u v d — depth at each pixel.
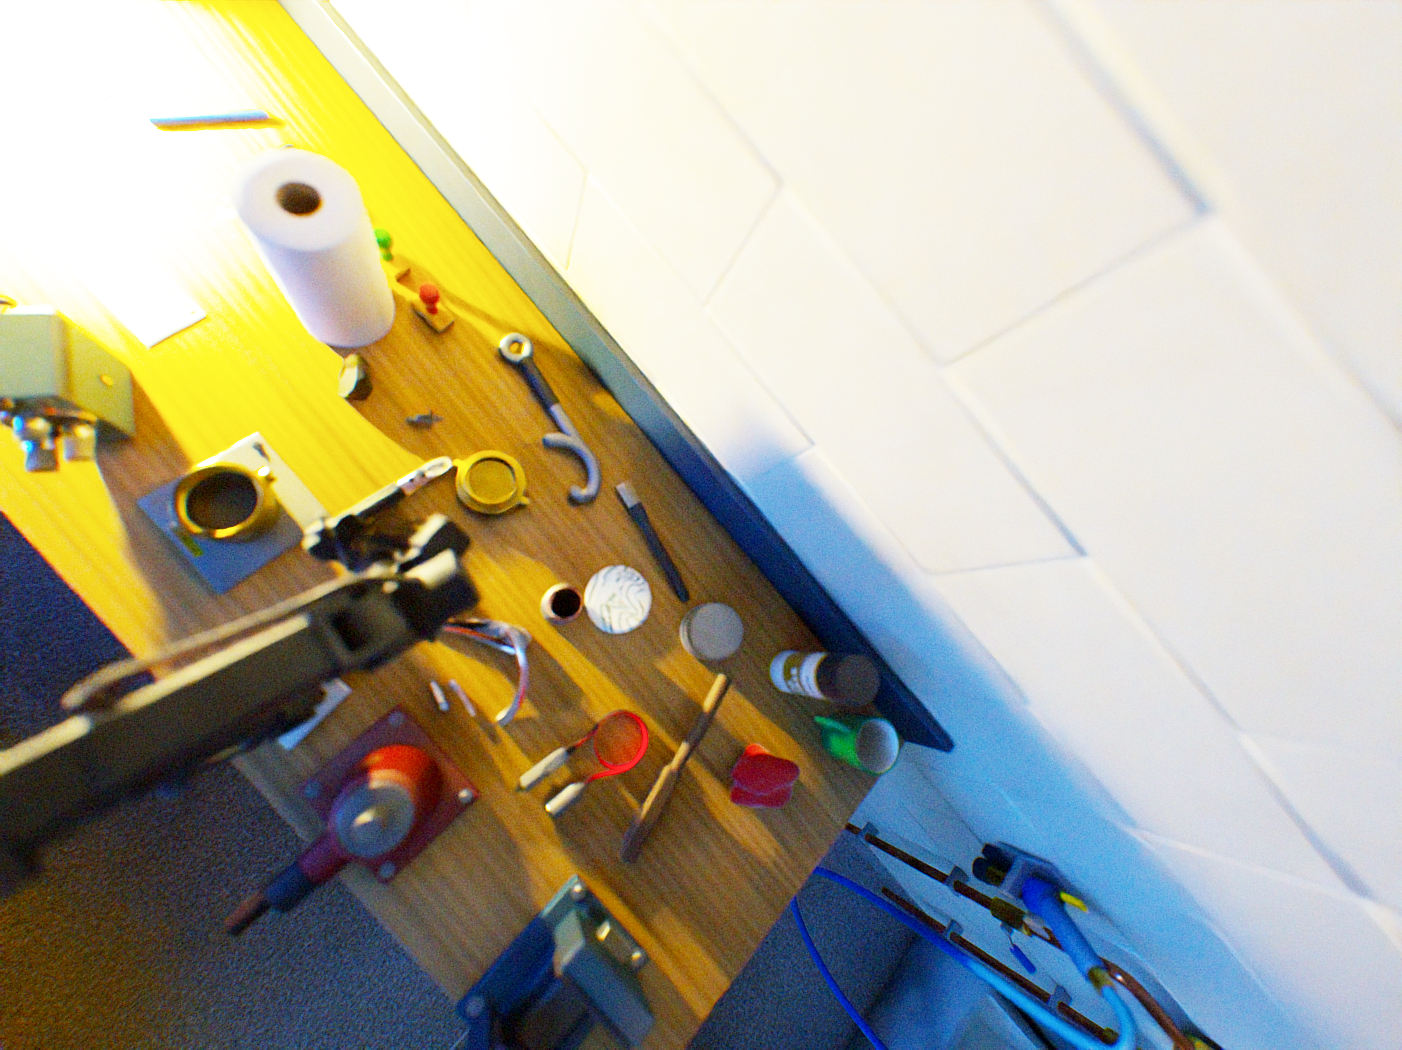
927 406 0.520
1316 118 0.259
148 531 0.713
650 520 0.924
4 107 0.761
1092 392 0.407
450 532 0.642
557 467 0.894
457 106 0.770
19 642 1.320
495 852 0.758
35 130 0.767
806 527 0.811
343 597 0.486
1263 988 0.722
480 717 0.786
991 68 0.332
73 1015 1.222
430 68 0.758
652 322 0.761
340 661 0.465
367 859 0.617
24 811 0.336
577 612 0.786
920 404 0.525
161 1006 1.267
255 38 0.887
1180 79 0.281
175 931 1.300
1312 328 0.305
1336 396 0.314
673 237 0.624
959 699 0.809
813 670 0.806
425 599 0.554
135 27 0.835
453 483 0.840
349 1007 1.367
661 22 0.469
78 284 0.745
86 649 1.355
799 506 0.789
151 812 1.330
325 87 0.906
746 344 0.650
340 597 0.484
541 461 0.888
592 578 0.868
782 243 0.521
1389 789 0.435
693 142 0.522
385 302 0.806
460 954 0.722
